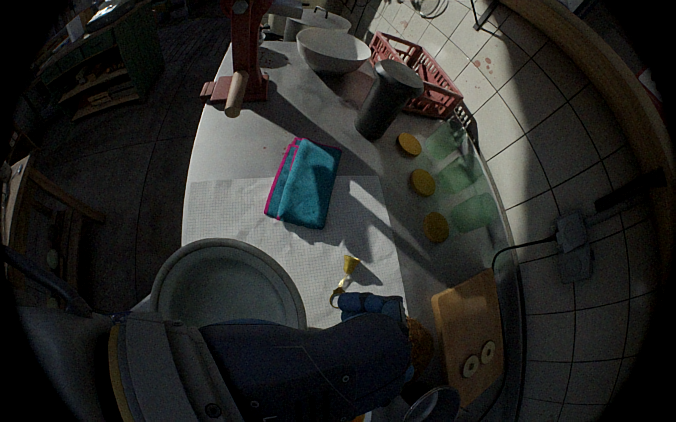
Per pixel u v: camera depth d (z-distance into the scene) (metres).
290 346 0.054
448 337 0.297
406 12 0.641
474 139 0.512
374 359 0.060
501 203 0.446
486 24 0.335
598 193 0.178
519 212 0.389
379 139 0.445
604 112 0.127
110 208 0.826
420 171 0.431
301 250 0.308
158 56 1.122
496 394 0.279
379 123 0.387
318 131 0.404
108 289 0.655
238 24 0.184
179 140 1.166
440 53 0.551
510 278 0.379
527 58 0.270
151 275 0.824
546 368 0.215
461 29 0.427
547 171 0.303
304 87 0.447
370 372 0.058
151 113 1.154
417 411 0.237
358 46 0.490
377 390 0.059
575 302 0.207
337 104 0.452
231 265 0.204
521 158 0.370
